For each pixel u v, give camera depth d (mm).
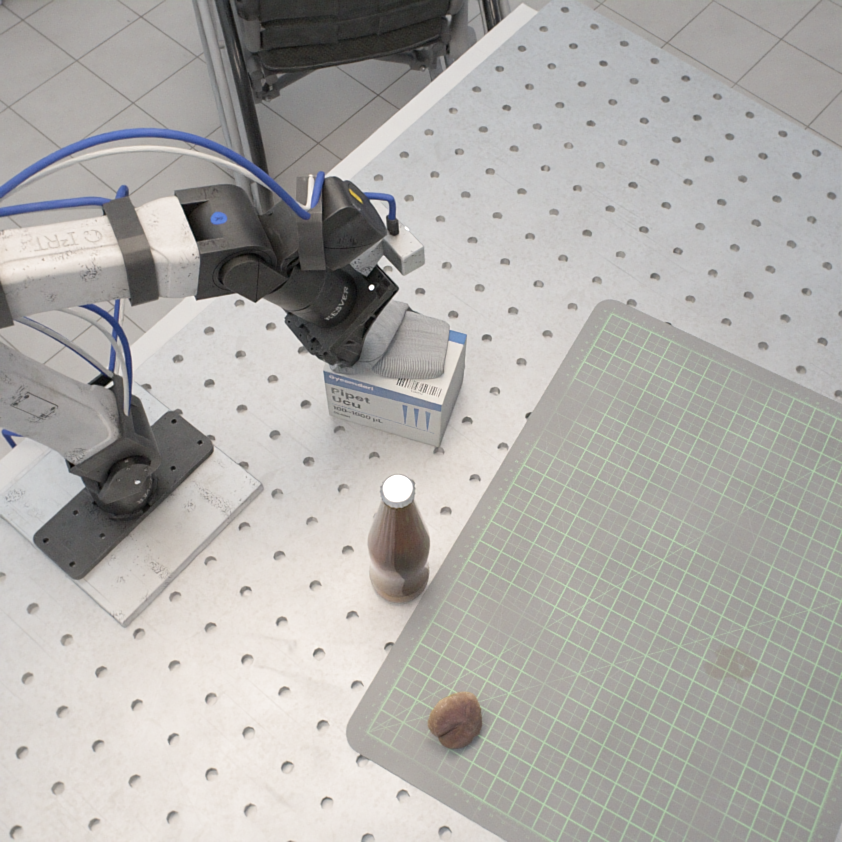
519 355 1242
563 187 1361
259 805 1003
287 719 1041
